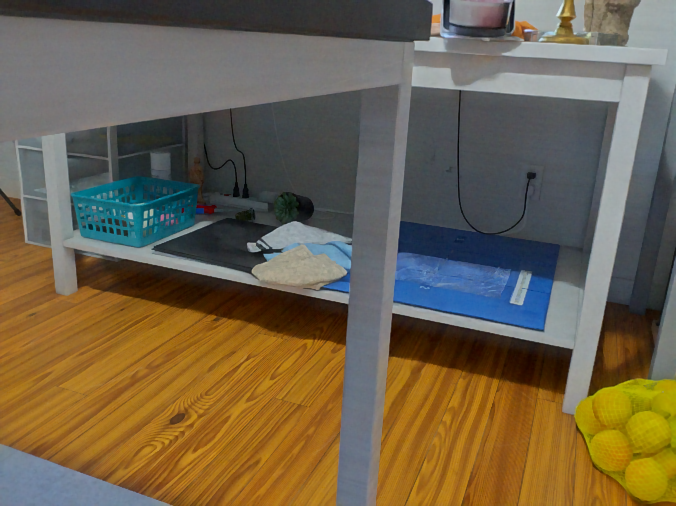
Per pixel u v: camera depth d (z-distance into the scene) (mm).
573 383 1348
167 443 1203
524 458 1214
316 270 1533
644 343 1730
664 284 1941
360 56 402
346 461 616
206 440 1218
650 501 1112
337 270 1553
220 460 1163
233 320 1739
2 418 1250
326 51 350
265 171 2348
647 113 1831
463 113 2025
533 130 1961
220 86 257
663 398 1183
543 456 1223
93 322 1682
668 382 1281
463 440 1261
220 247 1755
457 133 2050
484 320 1407
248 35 271
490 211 2079
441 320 1424
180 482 1100
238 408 1329
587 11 1417
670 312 1293
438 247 1875
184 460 1158
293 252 1645
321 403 1364
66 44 179
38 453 1154
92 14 175
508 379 1504
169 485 1091
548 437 1285
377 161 520
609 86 1173
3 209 2664
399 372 1510
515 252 1862
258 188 2378
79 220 1795
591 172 1932
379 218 533
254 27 257
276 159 2317
